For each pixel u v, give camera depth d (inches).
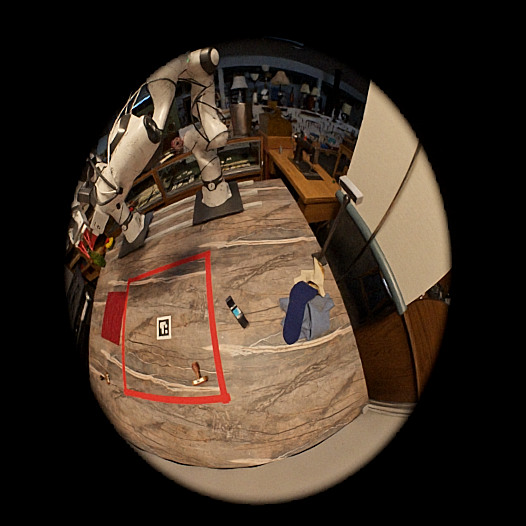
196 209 28.23
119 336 15.94
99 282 21.01
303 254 23.73
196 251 24.26
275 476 6.59
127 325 17.25
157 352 16.03
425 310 11.42
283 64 95.01
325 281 21.40
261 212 28.47
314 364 15.92
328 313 18.66
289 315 18.70
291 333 17.66
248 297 20.45
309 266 22.66
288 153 43.77
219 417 12.74
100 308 17.79
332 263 57.52
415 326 13.82
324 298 19.07
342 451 6.58
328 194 31.29
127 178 6.21
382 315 27.28
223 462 9.13
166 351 16.31
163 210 30.13
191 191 47.20
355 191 11.21
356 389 13.24
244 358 16.65
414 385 10.14
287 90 197.09
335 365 15.50
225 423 12.37
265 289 20.98
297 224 26.96
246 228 26.43
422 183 6.91
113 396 9.89
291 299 19.97
